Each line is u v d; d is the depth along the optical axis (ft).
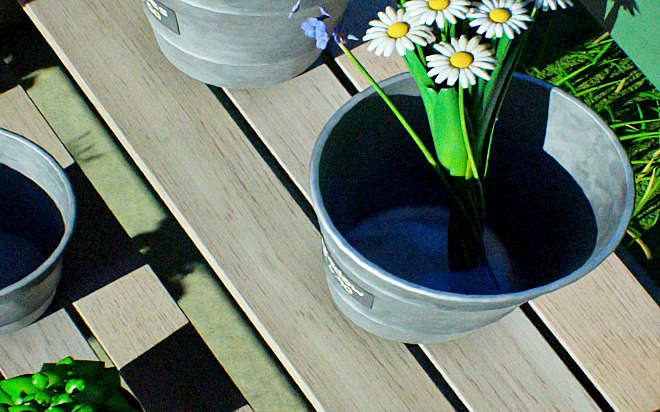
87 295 4.696
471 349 3.701
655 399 3.685
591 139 3.172
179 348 4.650
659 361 3.726
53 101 5.516
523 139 3.356
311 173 3.022
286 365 3.684
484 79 2.839
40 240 4.640
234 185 3.829
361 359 3.669
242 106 3.920
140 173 5.428
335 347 3.676
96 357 4.618
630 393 3.687
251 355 5.185
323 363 3.657
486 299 2.942
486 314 3.226
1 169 4.289
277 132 3.898
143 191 5.400
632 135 5.184
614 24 3.075
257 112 3.917
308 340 3.678
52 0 4.004
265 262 3.751
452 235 3.452
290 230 3.791
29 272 4.684
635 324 3.761
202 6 3.347
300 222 3.802
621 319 3.763
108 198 5.379
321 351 3.669
